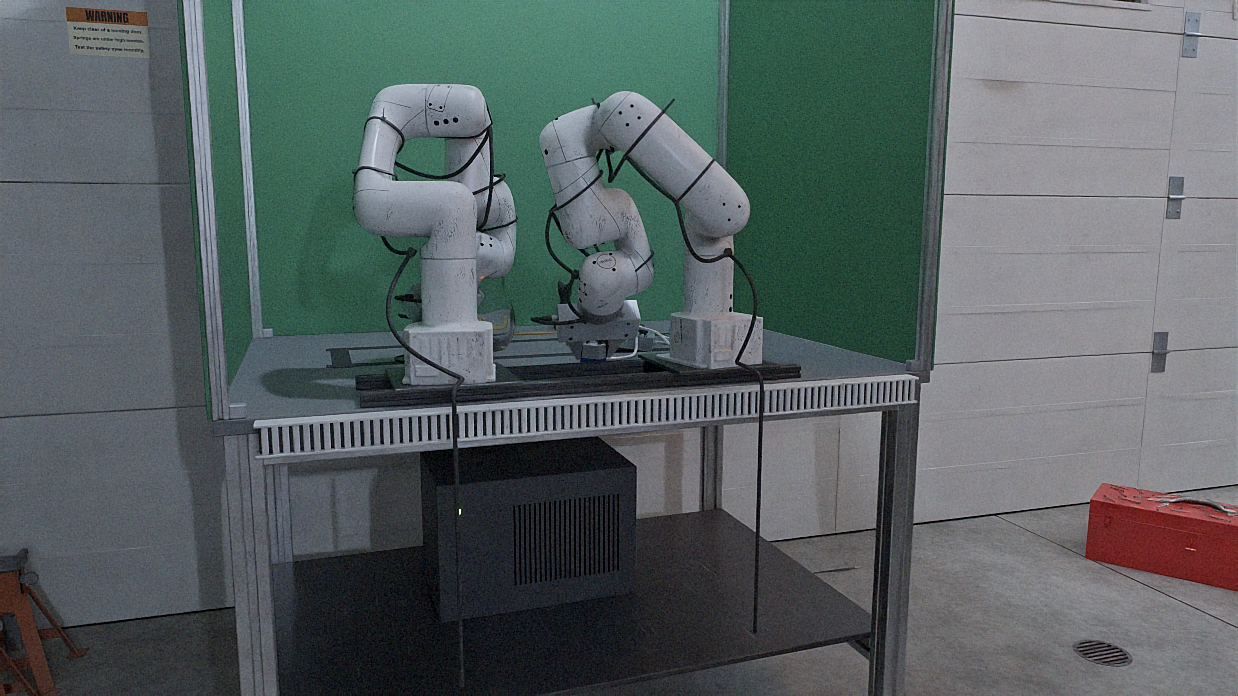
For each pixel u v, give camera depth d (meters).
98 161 1.935
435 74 1.894
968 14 2.560
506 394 1.225
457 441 1.132
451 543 1.584
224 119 1.450
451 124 1.308
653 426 1.310
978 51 2.588
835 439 2.634
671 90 2.087
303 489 2.175
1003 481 2.857
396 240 1.917
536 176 2.004
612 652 1.494
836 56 1.679
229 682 1.828
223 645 1.985
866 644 1.602
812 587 1.760
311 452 1.103
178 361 2.045
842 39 1.658
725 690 1.803
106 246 1.964
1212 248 2.986
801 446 2.601
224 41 1.523
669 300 2.165
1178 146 2.873
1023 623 2.106
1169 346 2.993
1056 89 2.693
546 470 1.659
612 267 1.328
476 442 1.218
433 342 1.180
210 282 1.066
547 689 1.376
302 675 1.416
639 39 2.042
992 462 2.830
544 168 2.008
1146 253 2.901
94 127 1.923
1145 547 2.412
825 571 2.382
